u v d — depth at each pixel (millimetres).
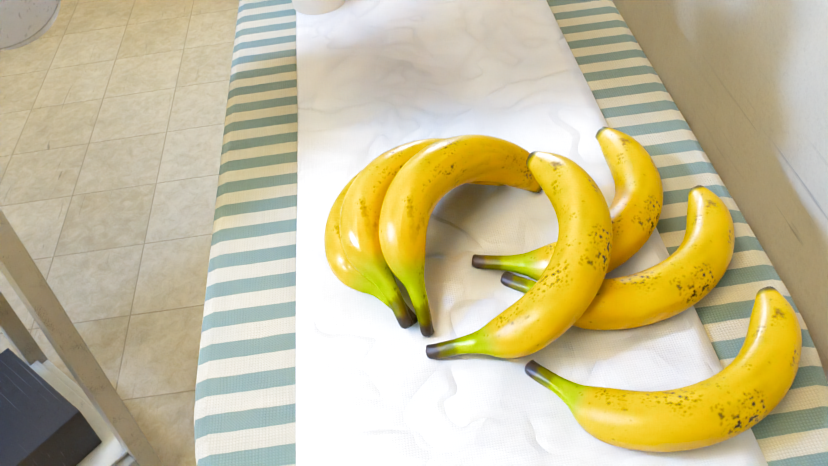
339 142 655
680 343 479
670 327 488
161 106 2314
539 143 630
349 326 513
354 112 684
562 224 489
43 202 2042
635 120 645
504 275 522
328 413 467
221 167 655
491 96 682
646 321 474
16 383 1302
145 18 2725
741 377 421
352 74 728
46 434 1224
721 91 803
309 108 696
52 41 2674
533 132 641
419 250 494
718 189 578
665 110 651
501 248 550
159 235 1907
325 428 460
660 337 483
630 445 416
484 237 560
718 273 488
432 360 487
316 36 784
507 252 547
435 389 472
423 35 766
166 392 1568
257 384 490
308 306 529
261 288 549
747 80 741
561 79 691
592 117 648
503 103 673
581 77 691
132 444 1286
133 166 2116
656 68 985
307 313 525
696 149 613
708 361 467
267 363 501
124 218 1965
